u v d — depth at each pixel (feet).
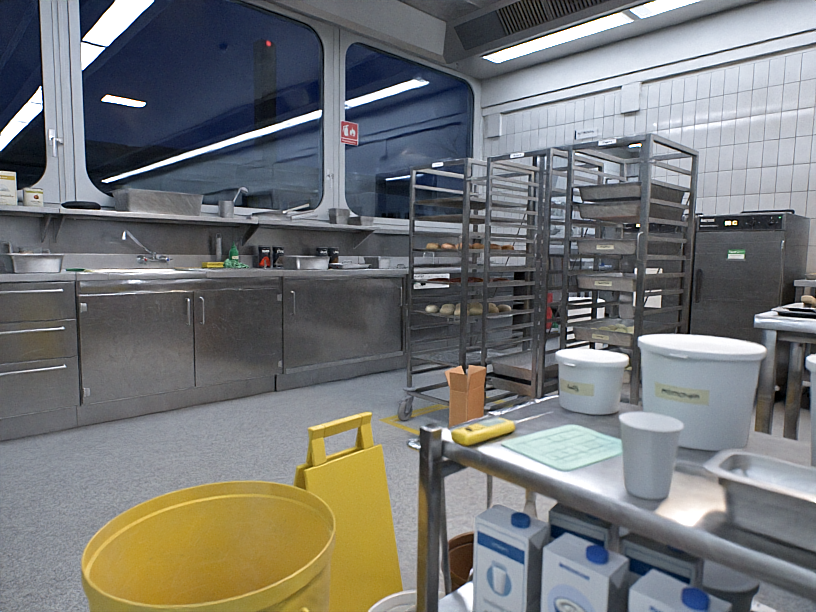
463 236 9.625
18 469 8.247
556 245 20.862
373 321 14.608
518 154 8.841
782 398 13.138
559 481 2.348
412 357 10.910
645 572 2.513
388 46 17.028
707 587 2.650
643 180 7.361
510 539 2.642
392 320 15.082
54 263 9.554
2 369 9.019
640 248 7.439
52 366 9.508
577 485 2.295
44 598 5.226
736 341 2.997
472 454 2.703
